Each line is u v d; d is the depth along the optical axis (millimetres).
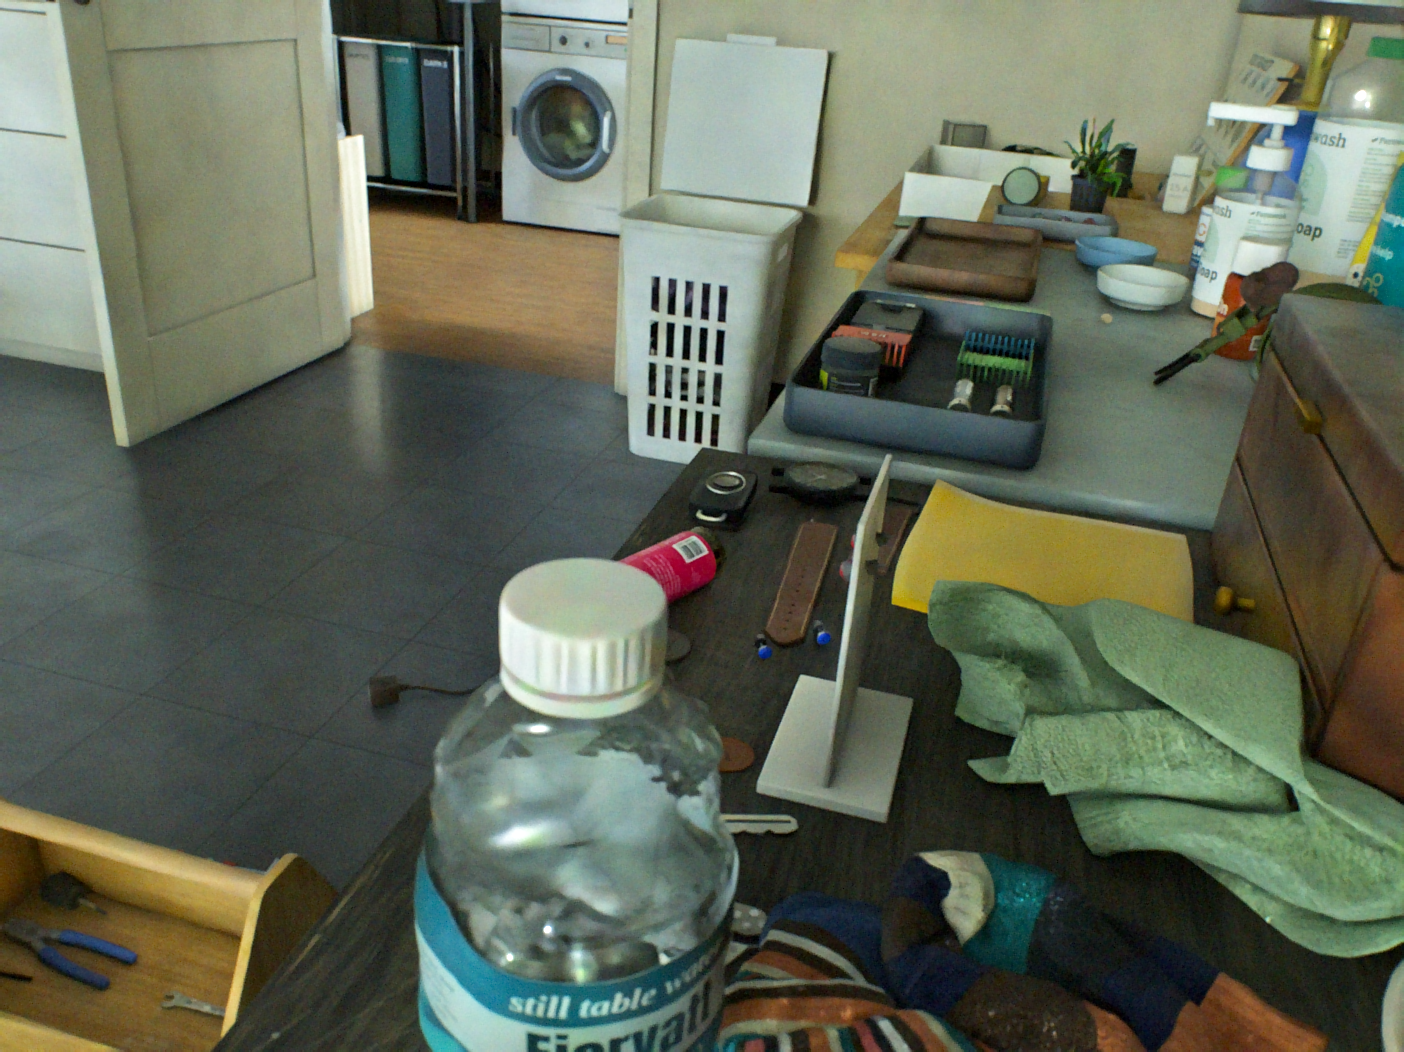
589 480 2732
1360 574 351
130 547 2300
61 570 2202
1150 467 681
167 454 2713
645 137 2964
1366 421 374
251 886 1168
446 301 4015
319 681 1929
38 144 2892
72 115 2392
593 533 2484
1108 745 377
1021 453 657
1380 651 340
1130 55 2595
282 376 3236
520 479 2712
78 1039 1158
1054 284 1082
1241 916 353
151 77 2575
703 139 2860
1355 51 1481
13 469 2587
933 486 635
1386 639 338
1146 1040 274
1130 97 2629
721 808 383
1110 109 2650
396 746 1787
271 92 2967
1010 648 458
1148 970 297
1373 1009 323
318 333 3342
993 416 654
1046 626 443
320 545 2358
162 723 1801
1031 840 378
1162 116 2626
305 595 2176
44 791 1645
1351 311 502
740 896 347
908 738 424
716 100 2830
